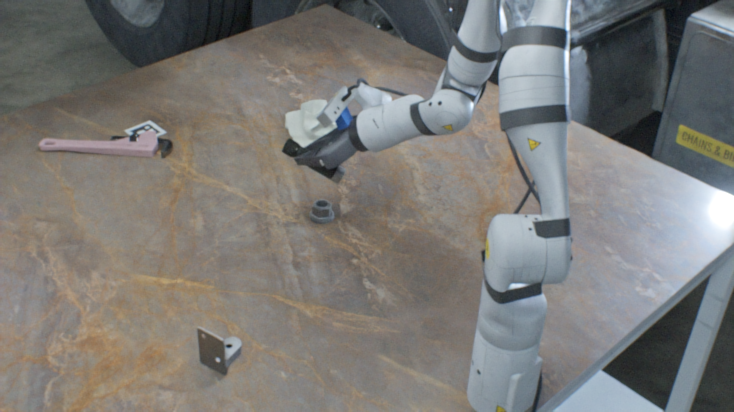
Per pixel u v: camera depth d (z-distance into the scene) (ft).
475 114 6.793
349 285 5.149
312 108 6.449
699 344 6.498
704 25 6.866
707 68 6.977
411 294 5.108
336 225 5.602
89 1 12.477
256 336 4.785
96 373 4.526
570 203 5.899
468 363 4.688
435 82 7.180
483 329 4.160
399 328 4.879
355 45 7.661
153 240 5.407
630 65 8.047
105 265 5.203
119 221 5.545
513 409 4.319
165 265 5.225
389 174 6.088
